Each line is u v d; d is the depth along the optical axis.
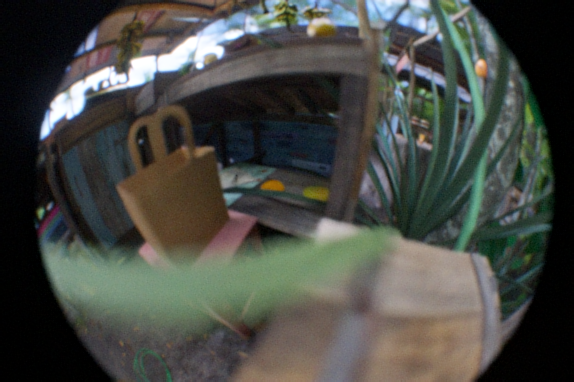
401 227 0.603
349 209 0.353
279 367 0.079
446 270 0.145
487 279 0.083
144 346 0.212
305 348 0.097
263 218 0.583
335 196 0.358
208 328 0.444
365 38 0.587
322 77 0.273
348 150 0.294
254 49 0.256
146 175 0.263
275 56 0.242
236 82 0.327
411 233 0.645
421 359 0.054
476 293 0.085
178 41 1.097
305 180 0.854
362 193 1.445
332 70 0.224
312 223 0.568
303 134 1.215
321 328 0.116
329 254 0.109
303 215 0.605
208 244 0.362
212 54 0.328
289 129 1.249
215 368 0.283
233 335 0.444
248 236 0.431
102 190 0.469
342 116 0.265
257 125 1.226
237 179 0.830
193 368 0.245
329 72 0.230
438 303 0.107
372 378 0.057
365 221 0.651
